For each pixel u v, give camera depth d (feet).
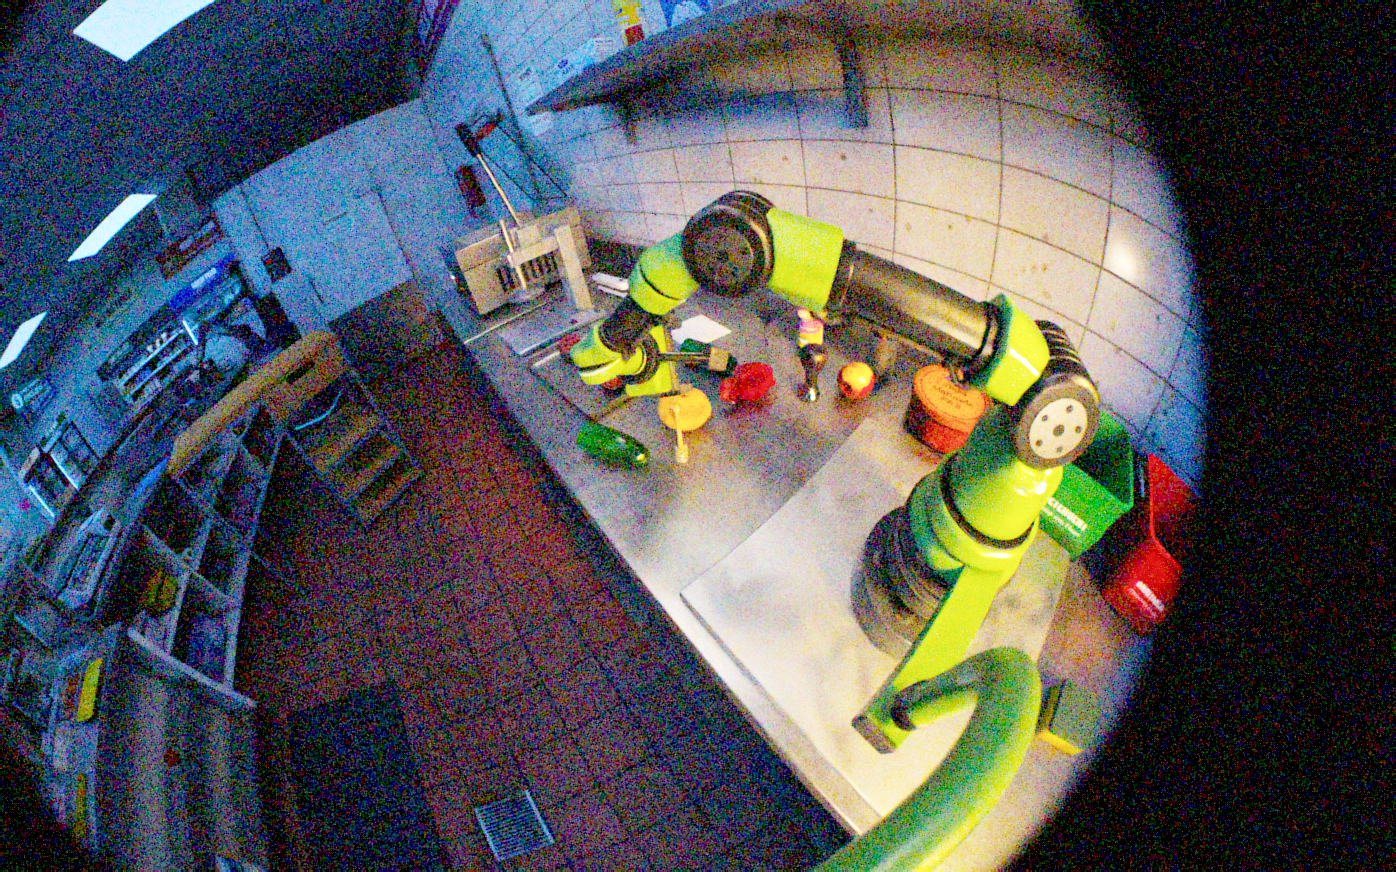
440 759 2.846
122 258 9.232
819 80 1.402
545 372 2.892
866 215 1.667
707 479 1.686
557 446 2.200
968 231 1.090
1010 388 0.375
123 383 11.088
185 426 5.550
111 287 9.931
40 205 2.292
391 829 2.075
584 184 4.433
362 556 5.700
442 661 3.915
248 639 4.518
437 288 6.408
